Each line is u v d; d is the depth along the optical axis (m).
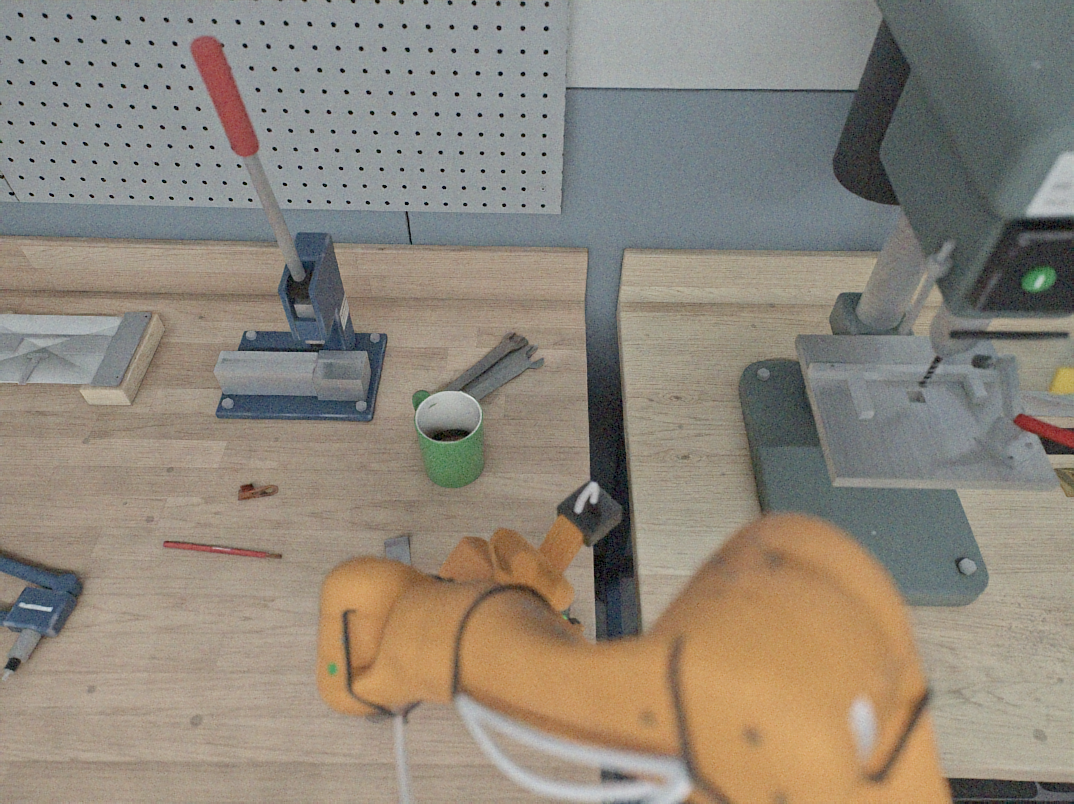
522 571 0.673
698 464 0.982
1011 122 0.517
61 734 0.777
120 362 1.035
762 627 0.286
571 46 0.893
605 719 0.329
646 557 0.900
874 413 0.779
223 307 1.154
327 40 0.870
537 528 0.923
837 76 0.916
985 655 0.832
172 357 1.091
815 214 1.064
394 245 1.107
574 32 0.881
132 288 1.165
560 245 1.112
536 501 0.947
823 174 1.016
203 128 0.956
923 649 0.835
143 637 0.838
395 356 1.095
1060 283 0.578
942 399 0.791
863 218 1.068
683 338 1.120
